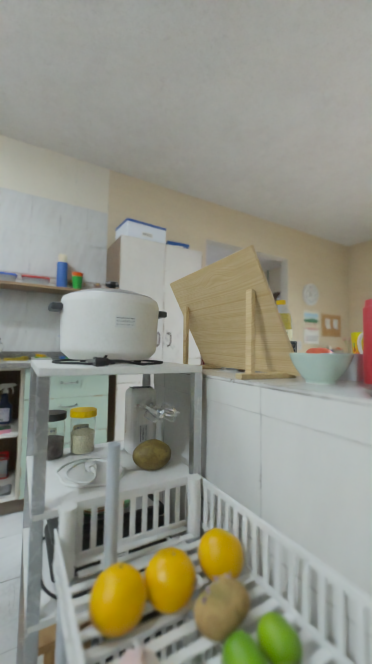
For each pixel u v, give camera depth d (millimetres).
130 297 686
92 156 2337
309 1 1273
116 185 2526
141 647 312
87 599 421
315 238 3851
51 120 1973
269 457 542
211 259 4956
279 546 426
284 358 671
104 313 662
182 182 2678
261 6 1295
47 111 1898
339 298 4063
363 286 4004
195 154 2289
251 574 471
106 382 1961
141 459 696
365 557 389
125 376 2089
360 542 396
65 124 2006
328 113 1869
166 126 2006
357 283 4077
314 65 1557
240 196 2902
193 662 573
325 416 446
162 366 663
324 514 443
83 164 2394
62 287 2070
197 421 701
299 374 654
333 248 4038
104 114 1913
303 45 1456
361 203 2992
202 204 2969
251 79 1645
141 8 1312
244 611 375
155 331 763
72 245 2327
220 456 670
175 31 1404
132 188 2599
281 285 3645
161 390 957
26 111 1901
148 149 2242
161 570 403
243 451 604
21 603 778
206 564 450
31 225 2186
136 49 1492
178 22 1365
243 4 1289
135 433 813
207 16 1338
